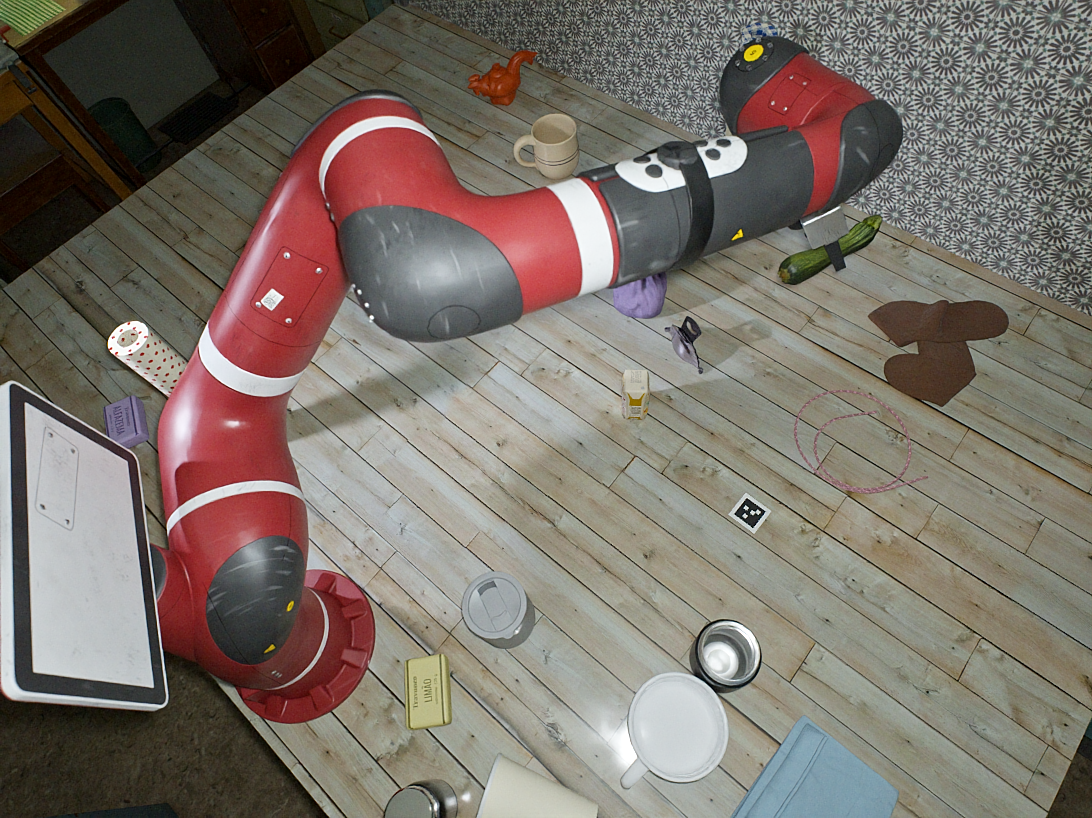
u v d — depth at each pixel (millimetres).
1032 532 934
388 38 1627
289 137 1487
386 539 1020
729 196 505
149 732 1785
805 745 824
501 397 1119
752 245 1220
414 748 879
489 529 1011
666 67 1291
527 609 851
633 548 977
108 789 1728
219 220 1383
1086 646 860
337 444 1106
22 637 436
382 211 455
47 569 484
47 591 475
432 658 902
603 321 1172
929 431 1018
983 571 915
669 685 878
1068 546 920
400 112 517
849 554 943
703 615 923
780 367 1095
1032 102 913
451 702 901
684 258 522
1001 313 1101
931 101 1003
